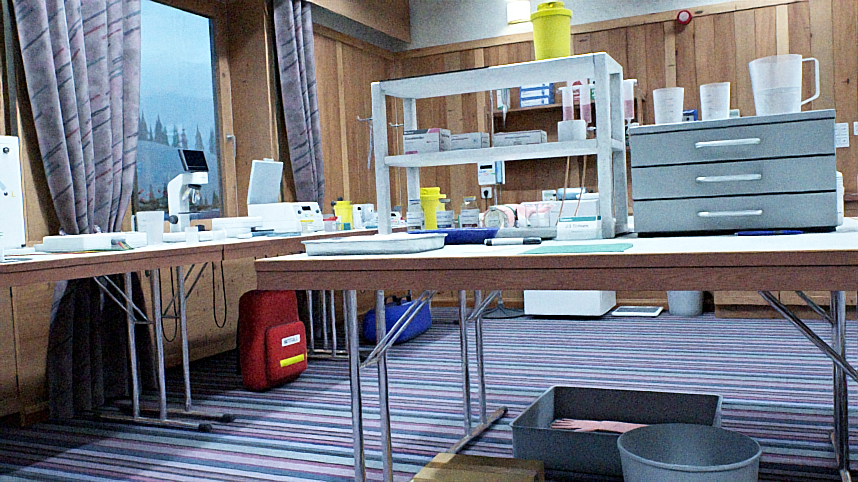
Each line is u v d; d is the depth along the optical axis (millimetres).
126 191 3457
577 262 1351
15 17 3144
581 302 5164
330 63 5420
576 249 1455
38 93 3111
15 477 2485
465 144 2045
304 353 3683
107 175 3347
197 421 3068
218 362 4315
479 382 2731
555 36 1921
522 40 5850
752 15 5158
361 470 1911
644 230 1784
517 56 5882
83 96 3251
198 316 4099
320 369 3981
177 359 3927
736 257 1238
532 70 1893
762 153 1667
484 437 2670
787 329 4484
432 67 6195
